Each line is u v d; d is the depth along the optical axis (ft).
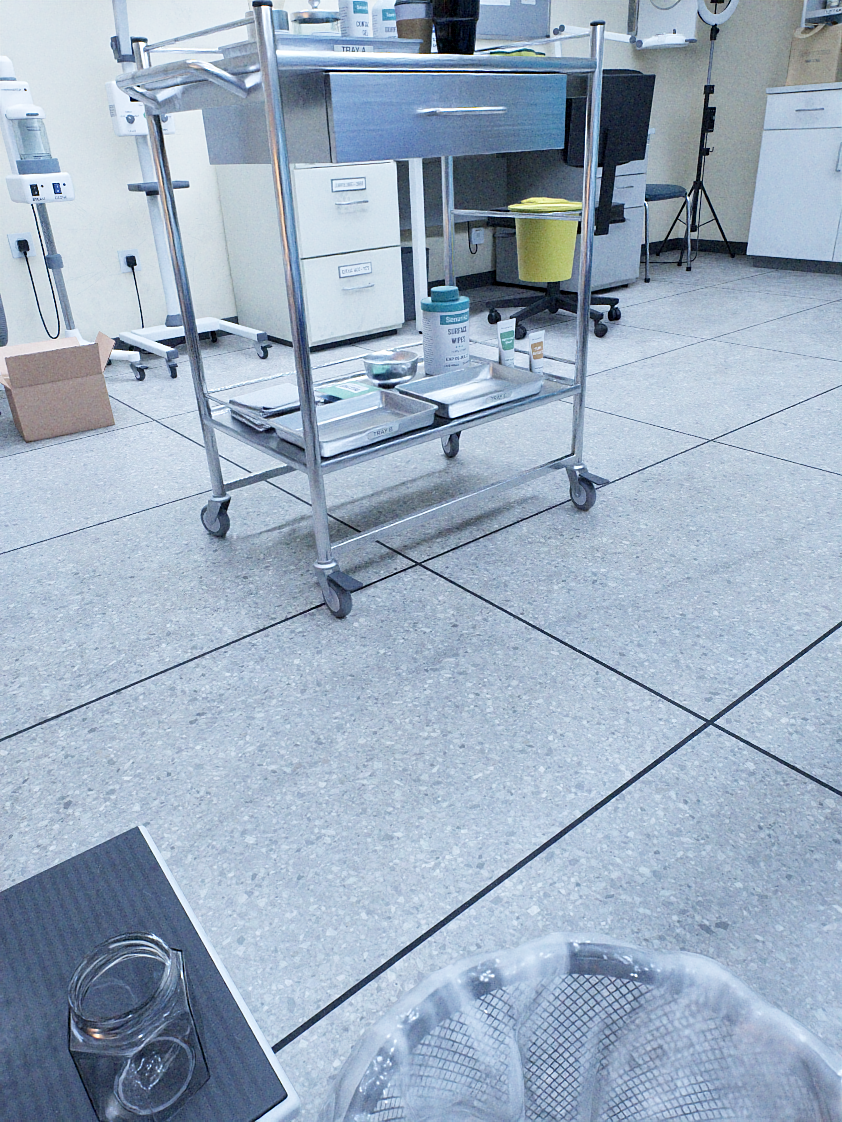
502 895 2.939
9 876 3.115
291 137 4.019
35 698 4.128
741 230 16.573
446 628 4.546
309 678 4.179
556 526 5.652
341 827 3.264
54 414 7.836
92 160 9.956
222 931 2.856
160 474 6.891
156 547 5.632
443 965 2.702
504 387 5.628
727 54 15.652
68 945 2.006
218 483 5.494
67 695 4.139
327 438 4.828
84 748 3.765
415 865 3.078
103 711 4.008
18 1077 1.724
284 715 3.918
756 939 2.737
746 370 8.967
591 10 14.081
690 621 4.501
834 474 6.258
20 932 2.045
